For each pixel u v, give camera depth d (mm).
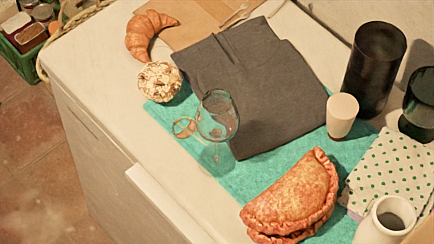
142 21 1786
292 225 1499
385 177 1605
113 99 1737
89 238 2463
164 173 1637
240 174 1631
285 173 1558
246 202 1596
